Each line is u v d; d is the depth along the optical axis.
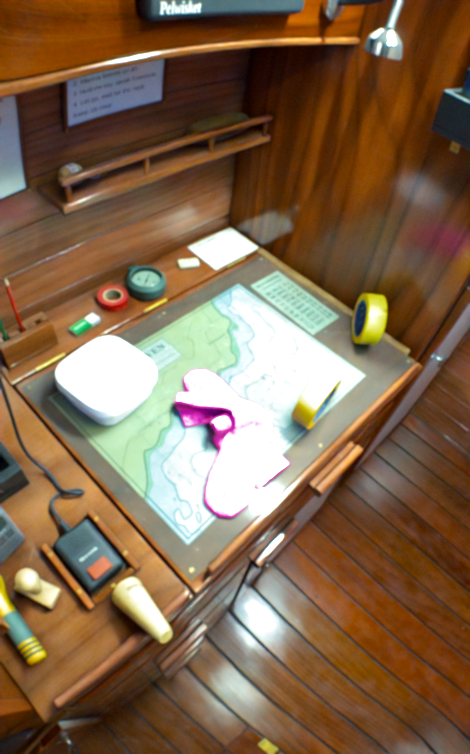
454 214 0.787
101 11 0.397
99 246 0.949
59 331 0.921
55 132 0.702
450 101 0.600
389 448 1.891
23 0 0.358
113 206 0.909
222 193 1.131
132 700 1.229
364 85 0.755
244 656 1.357
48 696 0.533
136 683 0.934
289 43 0.596
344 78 0.772
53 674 0.554
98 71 0.433
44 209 0.794
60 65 0.402
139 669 0.801
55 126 0.693
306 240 1.064
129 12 0.415
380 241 0.928
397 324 1.009
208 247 1.152
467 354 1.762
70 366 0.782
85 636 0.597
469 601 1.533
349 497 1.731
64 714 0.663
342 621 1.455
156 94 0.791
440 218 0.810
